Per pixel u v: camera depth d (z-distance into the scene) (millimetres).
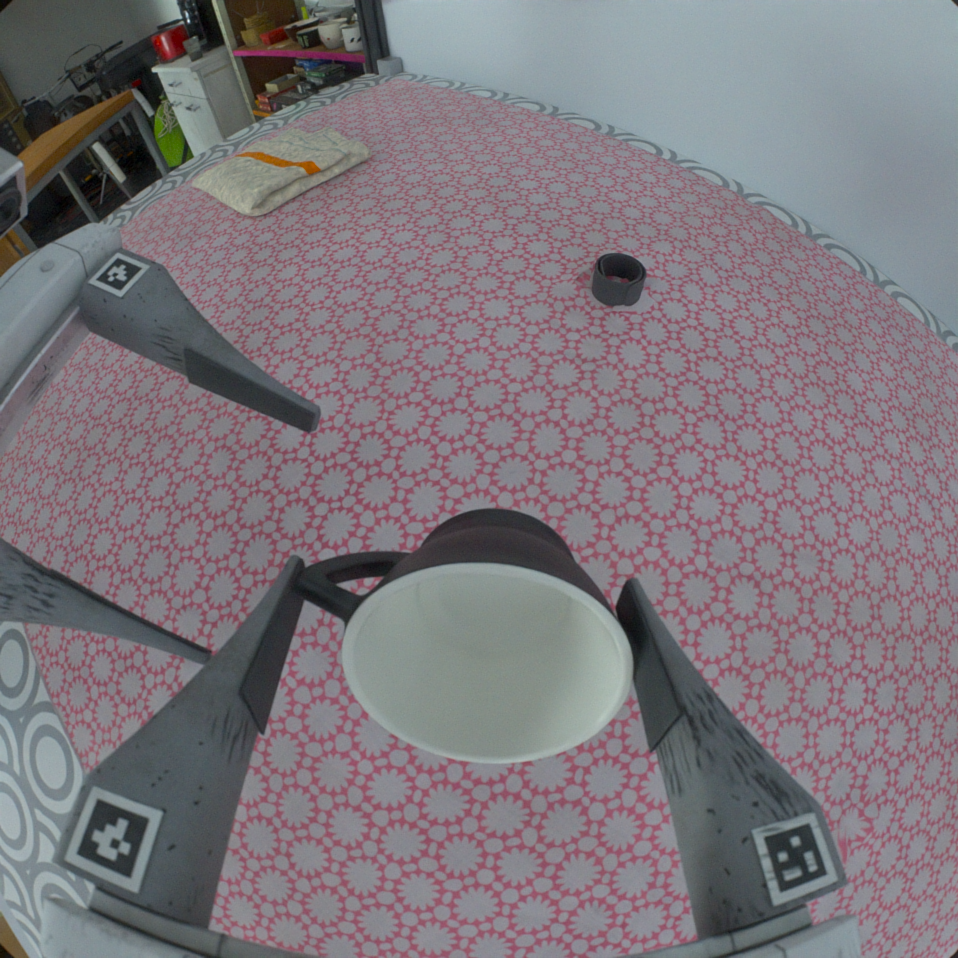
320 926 203
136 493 343
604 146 550
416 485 335
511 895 214
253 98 1528
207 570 312
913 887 168
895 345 385
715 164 521
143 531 327
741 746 89
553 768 250
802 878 58
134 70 1726
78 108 1463
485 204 483
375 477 339
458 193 497
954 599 267
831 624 273
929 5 153
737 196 494
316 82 1317
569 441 345
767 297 411
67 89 2274
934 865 171
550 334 391
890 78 257
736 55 373
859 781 220
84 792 59
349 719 267
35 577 92
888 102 281
